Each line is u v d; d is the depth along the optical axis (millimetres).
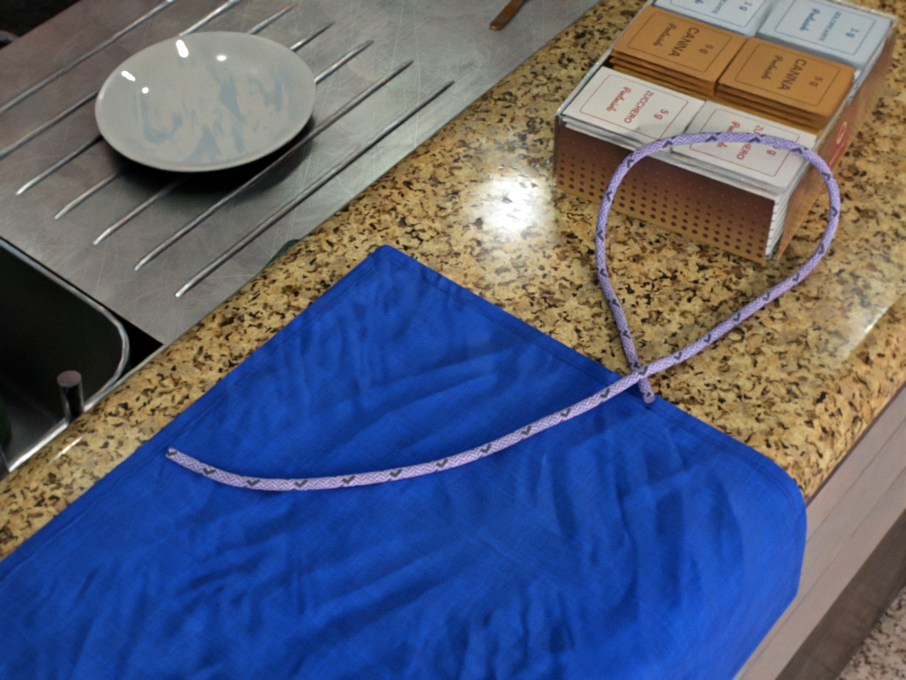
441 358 757
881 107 881
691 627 666
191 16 1222
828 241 788
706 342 756
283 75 1147
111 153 1112
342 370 753
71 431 734
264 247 1044
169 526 692
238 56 1165
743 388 741
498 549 680
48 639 654
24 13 2585
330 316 778
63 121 1138
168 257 1039
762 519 697
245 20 1217
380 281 793
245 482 702
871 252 802
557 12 1216
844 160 851
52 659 648
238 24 1214
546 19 1210
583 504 696
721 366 751
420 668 641
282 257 814
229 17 1220
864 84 825
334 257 807
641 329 769
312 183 1086
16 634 656
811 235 811
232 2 1230
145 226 1060
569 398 738
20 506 703
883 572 1327
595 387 742
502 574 671
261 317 779
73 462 719
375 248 811
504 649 646
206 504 700
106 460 720
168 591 669
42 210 1073
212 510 698
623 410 731
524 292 787
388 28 1206
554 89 897
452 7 1223
